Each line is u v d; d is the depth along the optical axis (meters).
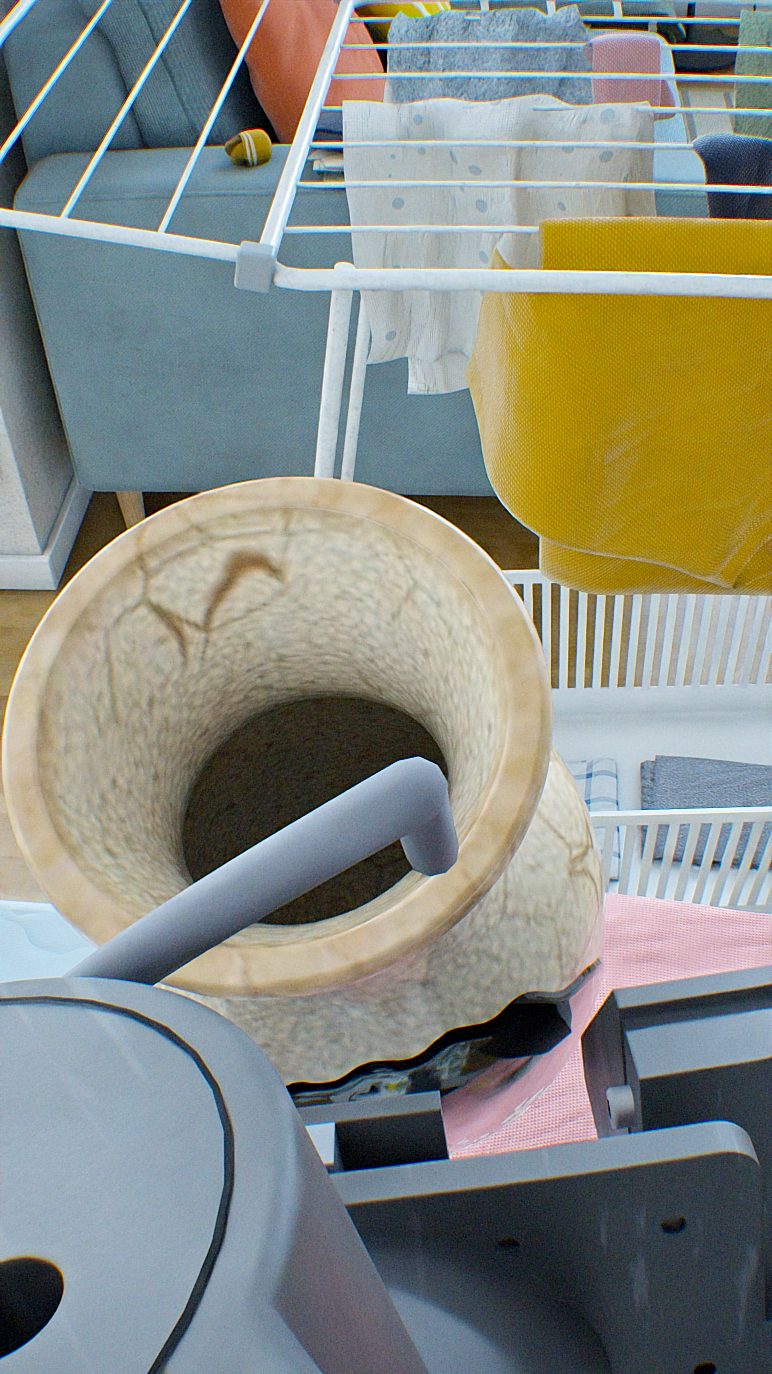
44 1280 0.065
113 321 1.756
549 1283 0.163
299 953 0.187
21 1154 0.073
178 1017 0.081
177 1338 0.056
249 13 1.639
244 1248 0.060
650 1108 0.179
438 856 0.107
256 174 1.632
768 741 1.750
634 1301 0.164
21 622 1.988
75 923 0.193
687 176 1.576
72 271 1.706
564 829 0.261
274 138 2.083
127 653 0.222
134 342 1.776
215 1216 0.063
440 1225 0.159
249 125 1.816
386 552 0.217
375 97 1.889
